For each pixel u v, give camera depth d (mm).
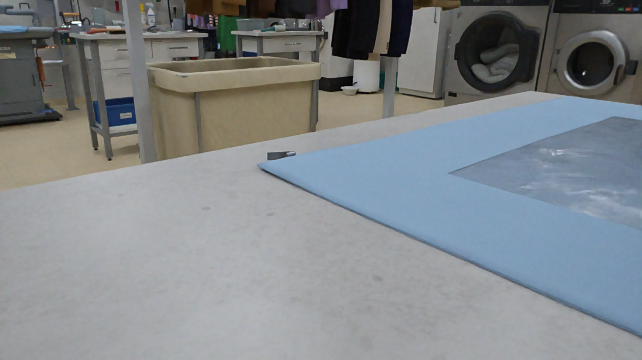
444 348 225
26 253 307
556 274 286
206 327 237
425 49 6002
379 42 2875
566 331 238
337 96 6291
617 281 279
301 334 233
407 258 308
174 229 344
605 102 875
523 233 340
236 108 2281
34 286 271
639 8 3214
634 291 269
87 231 339
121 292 266
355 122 4784
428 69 6031
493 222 358
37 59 4576
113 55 3263
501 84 4042
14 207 378
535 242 327
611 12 3346
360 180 439
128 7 2055
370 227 352
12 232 336
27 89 4427
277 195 411
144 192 414
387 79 3337
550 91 3794
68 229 342
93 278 279
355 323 242
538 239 331
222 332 234
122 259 301
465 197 408
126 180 443
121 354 218
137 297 262
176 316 246
